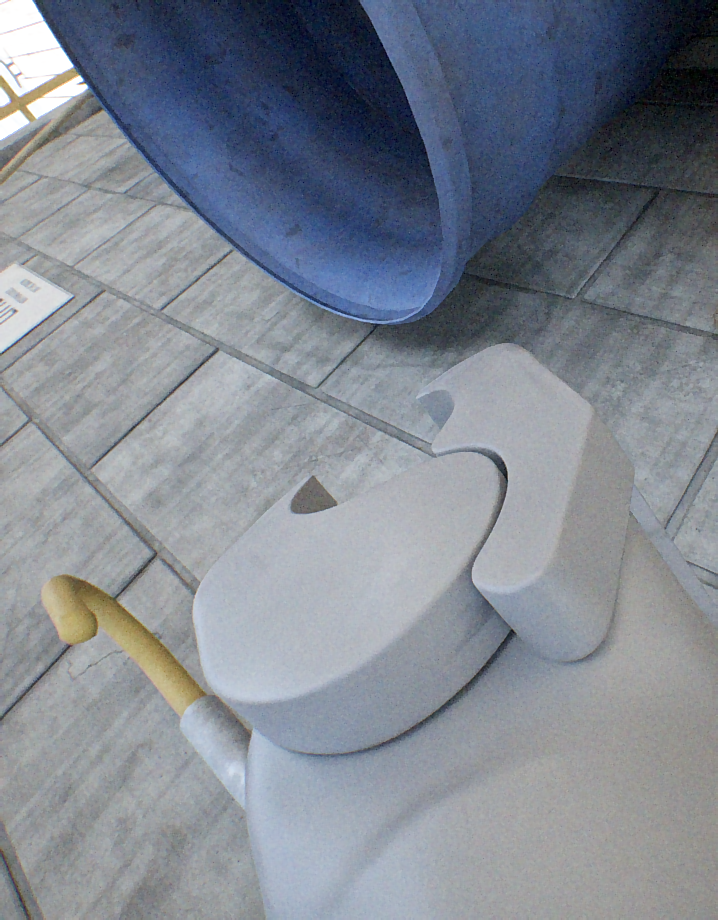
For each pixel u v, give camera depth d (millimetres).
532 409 95
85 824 440
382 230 815
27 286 1220
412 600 68
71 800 455
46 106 5606
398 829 54
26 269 1291
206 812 426
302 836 63
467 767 58
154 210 1317
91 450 770
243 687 72
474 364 136
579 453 76
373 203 837
